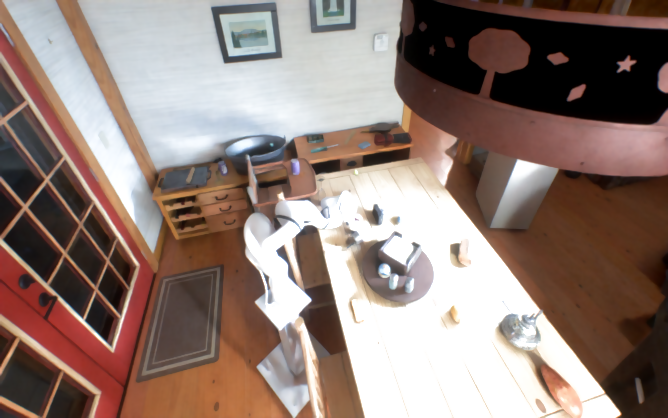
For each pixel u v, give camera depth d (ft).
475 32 1.992
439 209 7.007
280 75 8.713
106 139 7.438
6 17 4.993
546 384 4.315
